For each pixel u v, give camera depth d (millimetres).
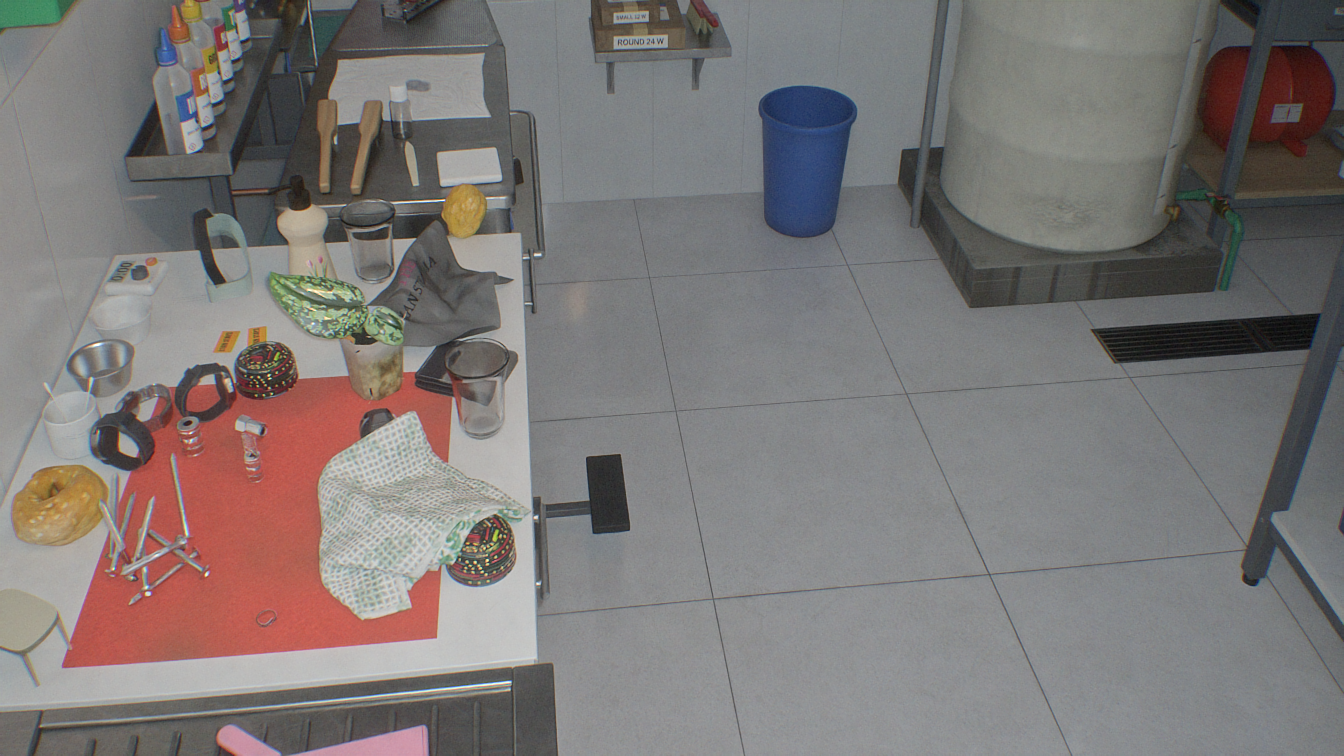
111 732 1106
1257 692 2341
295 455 1439
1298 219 3861
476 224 1843
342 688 1143
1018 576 2587
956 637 2448
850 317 3377
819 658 2400
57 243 1594
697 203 3901
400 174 1934
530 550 1321
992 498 2783
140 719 1113
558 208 3863
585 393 3083
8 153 1446
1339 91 4061
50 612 1169
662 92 3749
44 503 1301
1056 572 2597
